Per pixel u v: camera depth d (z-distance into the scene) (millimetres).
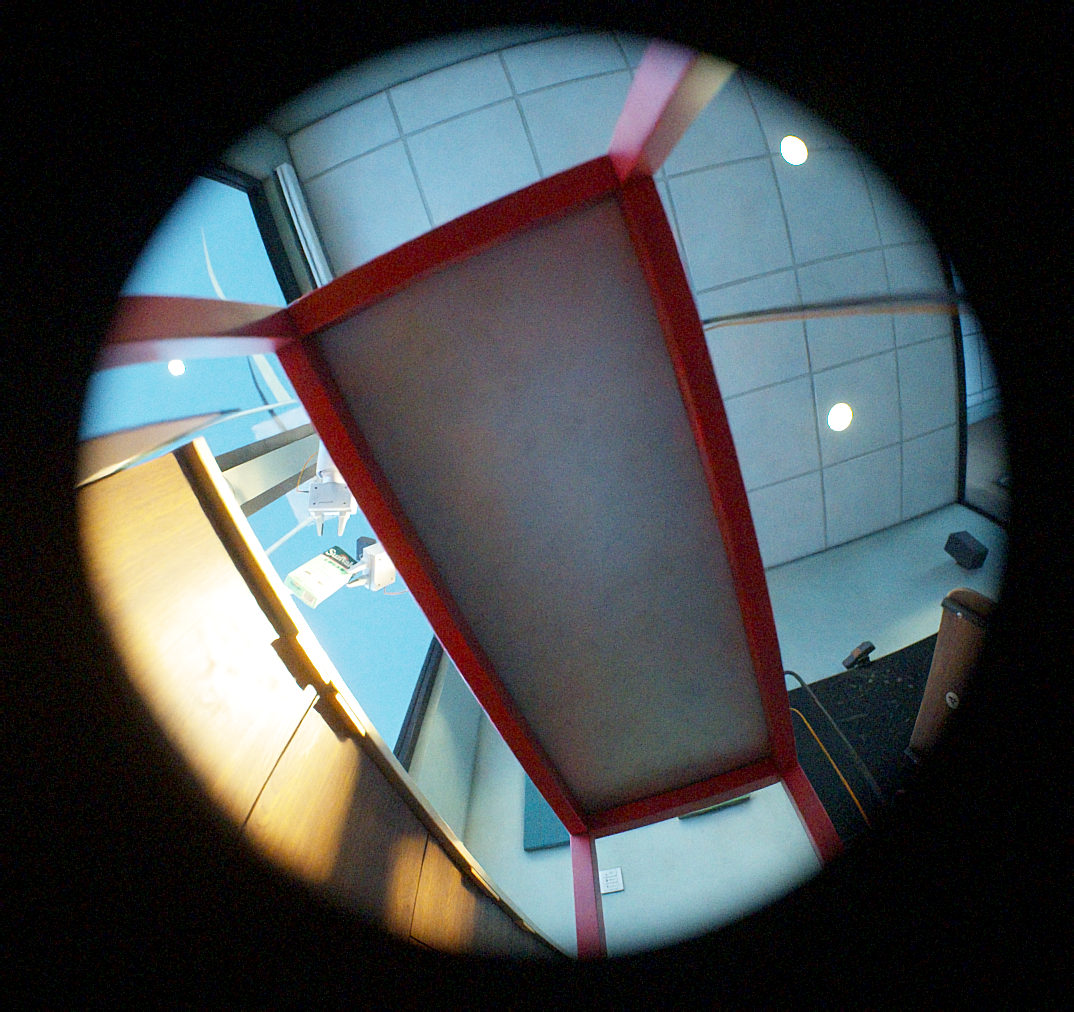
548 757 677
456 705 2008
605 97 1761
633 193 380
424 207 1930
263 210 1607
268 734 470
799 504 2494
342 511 1024
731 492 486
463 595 572
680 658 615
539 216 387
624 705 646
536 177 1893
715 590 575
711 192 1916
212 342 300
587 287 443
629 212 391
